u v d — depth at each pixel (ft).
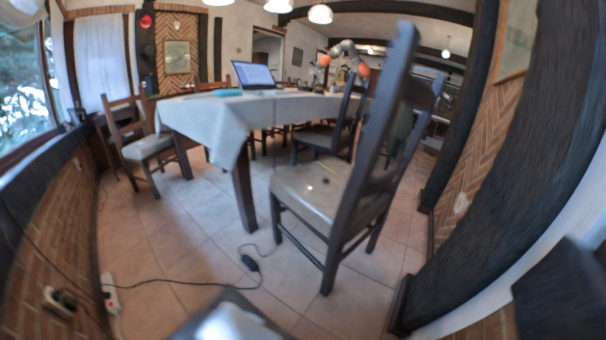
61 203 1.090
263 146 6.104
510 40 1.074
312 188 2.079
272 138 8.213
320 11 3.937
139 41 3.301
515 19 0.796
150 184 3.247
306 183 2.159
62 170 1.294
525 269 0.576
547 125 0.478
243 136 1.744
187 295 1.939
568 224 0.336
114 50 2.775
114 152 4.558
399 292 2.357
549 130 0.463
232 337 0.613
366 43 12.882
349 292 2.431
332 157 2.968
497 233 0.860
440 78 1.336
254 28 7.918
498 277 0.813
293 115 2.594
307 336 1.815
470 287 0.992
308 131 4.318
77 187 1.858
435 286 1.480
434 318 1.363
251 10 6.953
